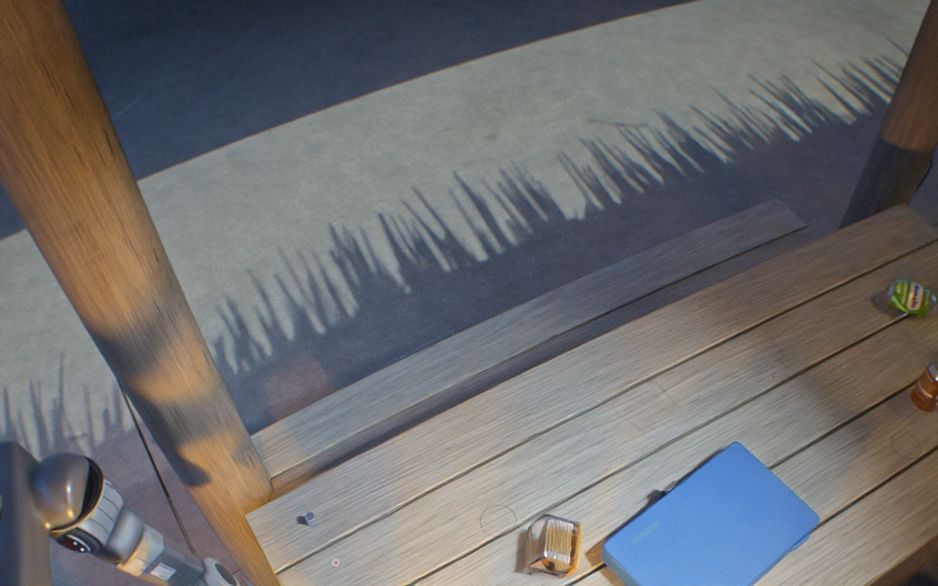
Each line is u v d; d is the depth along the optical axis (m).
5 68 0.757
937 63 1.787
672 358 1.638
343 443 1.913
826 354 1.647
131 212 1.051
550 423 1.571
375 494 1.508
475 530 1.475
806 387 1.609
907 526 1.474
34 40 0.758
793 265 1.758
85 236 1.012
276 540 1.470
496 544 1.463
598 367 1.628
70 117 0.864
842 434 1.561
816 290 1.726
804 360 1.639
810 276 1.744
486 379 1.987
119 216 1.032
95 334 1.208
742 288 1.724
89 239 1.020
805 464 1.531
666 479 1.517
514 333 2.048
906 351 1.655
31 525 1.030
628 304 2.103
